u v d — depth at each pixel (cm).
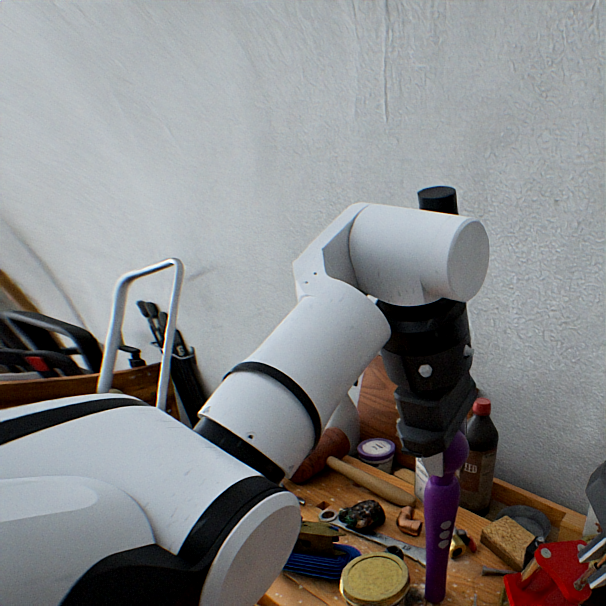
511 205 78.3
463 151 78.8
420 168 83.9
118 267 152.1
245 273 118.3
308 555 67.7
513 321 85.5
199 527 19.5
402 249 34.5
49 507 16.9
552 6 64.3
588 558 37.7
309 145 94.4
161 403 111.6
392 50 78.1
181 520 19.5
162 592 17.4
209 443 24.0
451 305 40.4
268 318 119.4
